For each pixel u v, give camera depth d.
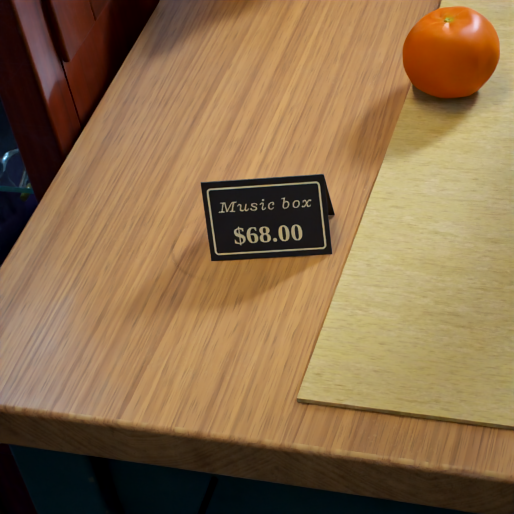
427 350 0.793
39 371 0.833
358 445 0.756
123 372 0.822
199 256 0.885
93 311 0.864
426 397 0.768
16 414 0.816
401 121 0.947
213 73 1.027
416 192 0.892
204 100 1.005
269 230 0.866
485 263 0.836
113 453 0.814
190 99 1.008
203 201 0.865
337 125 0.960
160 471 0.895
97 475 0.899
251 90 1.005
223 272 0.871
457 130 0.930
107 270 0.889
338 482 0.770
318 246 0.866
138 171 0.957
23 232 0.929
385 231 0.870
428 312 0.814
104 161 0.971
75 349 0.842
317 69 1.010
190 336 0.835
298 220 0.861
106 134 0.993
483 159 0.905
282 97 0.993
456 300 0.818
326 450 0.757
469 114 0.941
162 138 0.980
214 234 0.872
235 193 0.860
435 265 0.842
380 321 0.815
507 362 0.778
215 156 0.956
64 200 0.947
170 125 0.989
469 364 0.781
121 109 1.012
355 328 0.814
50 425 0.813
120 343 0.840
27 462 0.904
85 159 0.976
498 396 0.761
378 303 0.826
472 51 0.920
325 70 1.008
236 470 0.790
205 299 0.856
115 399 0.808
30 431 0.823
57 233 0.923
